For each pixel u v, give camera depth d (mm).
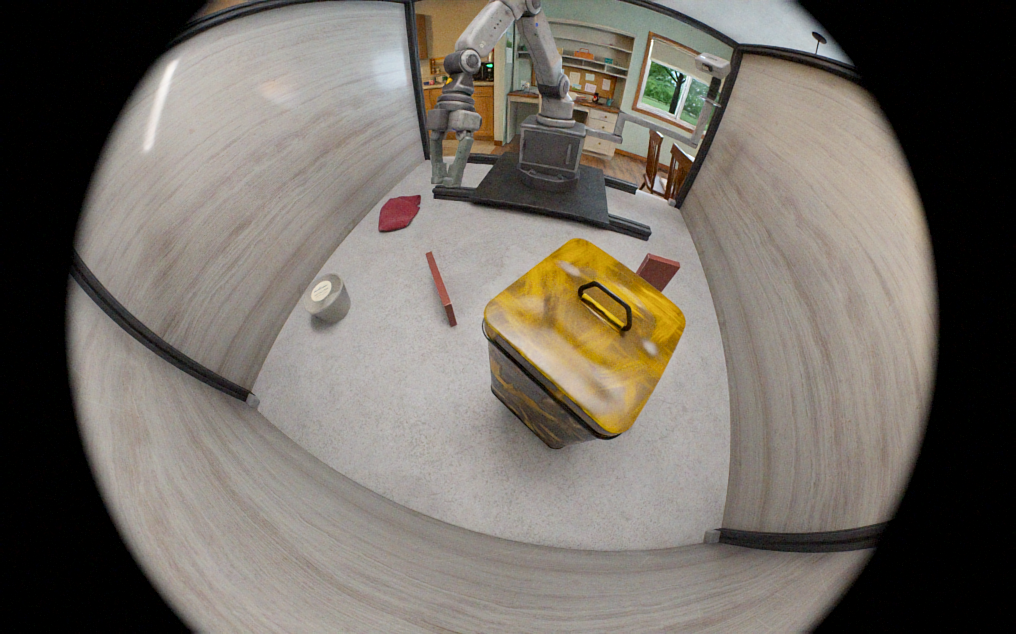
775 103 176
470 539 284
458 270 613
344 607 63
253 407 385
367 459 381
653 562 222
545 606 127
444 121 292
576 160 650
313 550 108
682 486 346
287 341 498
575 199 723
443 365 485
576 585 173
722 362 485
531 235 687
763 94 200
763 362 345
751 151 347
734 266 492
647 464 380
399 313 546
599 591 154
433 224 712
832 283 160
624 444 404
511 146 2827
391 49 444
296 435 384
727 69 207
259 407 401
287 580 57
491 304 242
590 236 696
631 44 1431
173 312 182
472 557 222
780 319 308
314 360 477
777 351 306
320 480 271
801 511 107
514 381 293
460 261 629
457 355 496
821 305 191
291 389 436
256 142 260
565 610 120
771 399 294
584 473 380
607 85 2118
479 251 648
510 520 339
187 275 206
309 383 448
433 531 275
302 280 562
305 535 122
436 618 88
